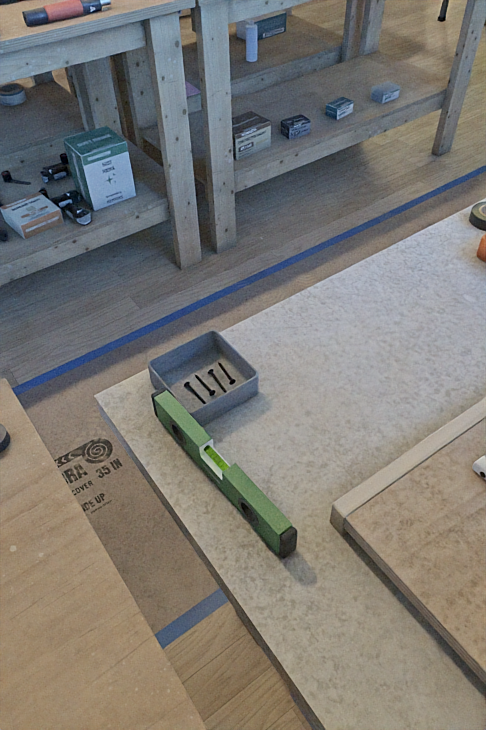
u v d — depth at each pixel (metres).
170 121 1.760
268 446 0.653
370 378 0.718
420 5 4.042
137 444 0.659
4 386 0.636
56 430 1.666
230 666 1.237
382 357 0.741
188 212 2.007
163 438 0.664
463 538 0.534
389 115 2.370
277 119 2.336
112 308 2.016
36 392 1.764
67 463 1.589
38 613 0.471
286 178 2.574
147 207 1.942
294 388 0.710
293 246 2.235
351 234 2.277
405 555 0.524
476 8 2.245
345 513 0.553
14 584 0.488
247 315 1.976
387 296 0.820
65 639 0.457
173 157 1.840
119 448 1.618
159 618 1.306
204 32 1.658
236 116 2.150
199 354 0.745
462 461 0.589
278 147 2.182
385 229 2.294
